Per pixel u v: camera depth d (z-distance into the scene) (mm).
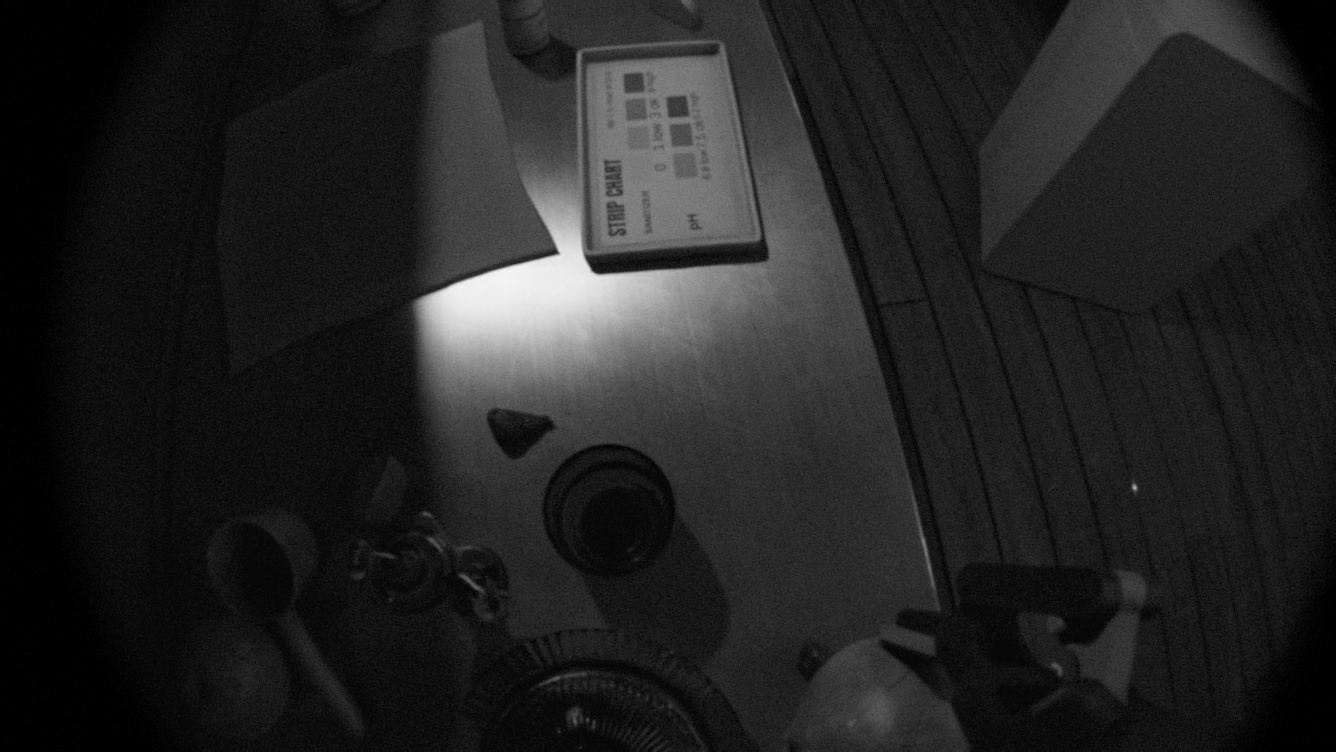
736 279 511
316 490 437
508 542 436
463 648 409
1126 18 882
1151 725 98
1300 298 1665
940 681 199
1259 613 1300
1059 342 1519
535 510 445
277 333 469
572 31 595
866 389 488
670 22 604
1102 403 1472
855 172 1641
